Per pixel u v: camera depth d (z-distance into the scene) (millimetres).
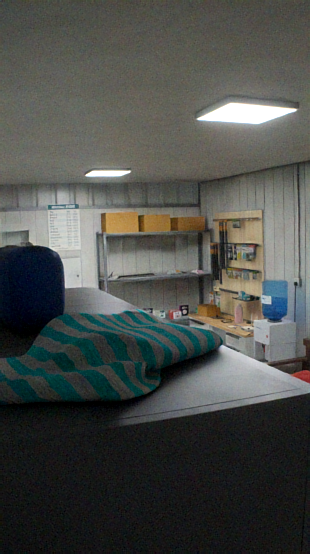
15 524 341
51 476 347
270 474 413
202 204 7121
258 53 1701
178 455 380
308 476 430
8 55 1616
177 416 378
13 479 338
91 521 361
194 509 391
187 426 380
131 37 1527
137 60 1761
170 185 7083
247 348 5391
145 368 463
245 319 6196
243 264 6115
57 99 2263
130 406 402
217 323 6047
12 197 6376
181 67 1861
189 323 7312
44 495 346
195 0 1259
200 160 4695
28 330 678
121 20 1384
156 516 379
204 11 1334
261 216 5646
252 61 1793
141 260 6963
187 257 7198
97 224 6701
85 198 6689
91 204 6754
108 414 385
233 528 406
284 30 1474
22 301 659
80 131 3074
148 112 2627
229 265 6457
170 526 385
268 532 420
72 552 358
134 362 443
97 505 361
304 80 2036
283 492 420
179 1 1265
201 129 3150
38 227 6437
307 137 3466
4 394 402
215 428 389
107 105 2435
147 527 378
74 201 6664
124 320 615
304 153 4283
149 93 2237
